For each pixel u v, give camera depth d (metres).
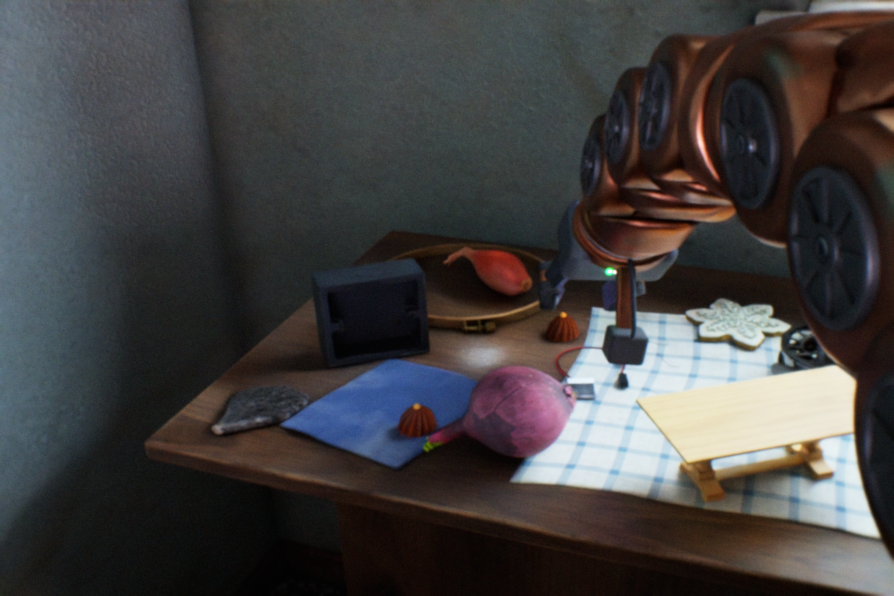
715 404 0.647
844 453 0.686
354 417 0.746
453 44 1.009
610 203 0.553
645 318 0.880
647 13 0.922
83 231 1.005
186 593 1.315
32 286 0.949
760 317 0.854
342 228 1.185
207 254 1.226
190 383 1.241
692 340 0.842
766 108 0.286
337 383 0.796
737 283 0.941
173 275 1.167
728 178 0.327
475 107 1.038
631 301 0.620
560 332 0.845
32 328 0.959
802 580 0.573
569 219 0.661
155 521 1.218
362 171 1.131
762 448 0.600
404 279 0.796
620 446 0.704
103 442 1.095
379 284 0.792
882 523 0.237
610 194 0.547
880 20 0.311
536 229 1.090
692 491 0.654
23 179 0.913
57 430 1.019
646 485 0.661
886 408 0.226
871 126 0.230
